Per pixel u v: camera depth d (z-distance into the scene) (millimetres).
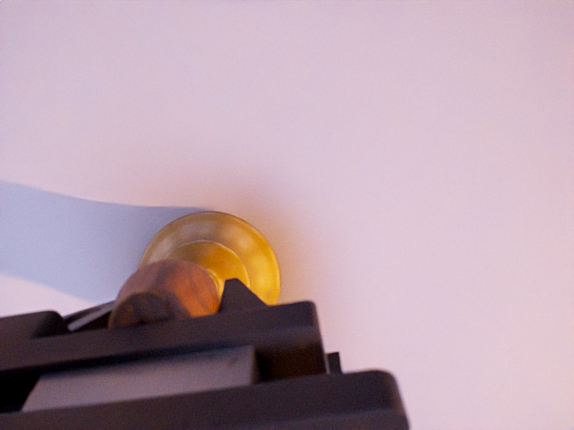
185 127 242
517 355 251
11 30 236
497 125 265
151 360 71
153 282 86
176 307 82
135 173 237
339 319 241
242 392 59
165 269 94
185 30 248
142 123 240
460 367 246
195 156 241
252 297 118
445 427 242
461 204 257
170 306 79
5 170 229
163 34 246
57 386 70
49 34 239
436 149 258
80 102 237
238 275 183
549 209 263
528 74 271
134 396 65
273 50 253
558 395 252
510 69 270
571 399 252
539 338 254
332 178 249
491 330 251
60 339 77
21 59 236
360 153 252
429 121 260
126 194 235
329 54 256
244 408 57
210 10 251
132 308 78
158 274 91
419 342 245
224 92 247
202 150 242
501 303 253
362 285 245
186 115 243
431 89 262
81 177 233
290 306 73
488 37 270
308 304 73
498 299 253
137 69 242
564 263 261
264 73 251
